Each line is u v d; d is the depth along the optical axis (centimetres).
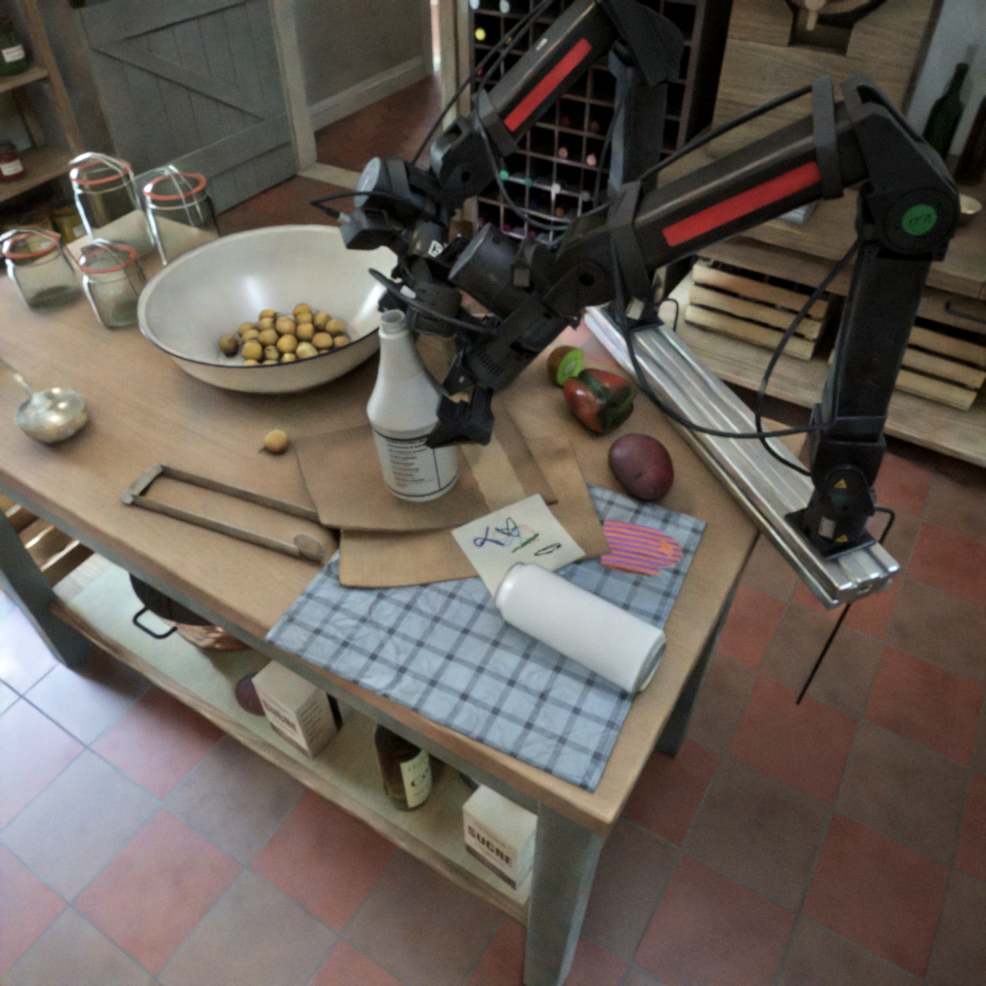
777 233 183.4
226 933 132.6
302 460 97.8
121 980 127.2
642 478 89.3
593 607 74.5
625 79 86.9
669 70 86.7
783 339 62.9
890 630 176.1
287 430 103.5
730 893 136.8
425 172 94.2
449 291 75.1
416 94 429.8
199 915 134.6
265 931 132.9
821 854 141.3
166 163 295.0
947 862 139.6
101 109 294.1
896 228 57.3
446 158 88.8
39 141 275.0
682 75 218.3
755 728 159.4
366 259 119.1
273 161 338.8
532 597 75.9
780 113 195.3
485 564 86.4
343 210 327.7
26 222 274.0
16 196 278.9
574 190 256.6
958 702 162.8
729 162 60.6
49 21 265.1
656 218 62.2
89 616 155.9
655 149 94.6
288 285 122.8
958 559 190.6
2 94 261.3
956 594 183.0
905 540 195.2
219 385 100.5
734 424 97.5
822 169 56.6
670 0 204.3
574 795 68.4
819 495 80.0
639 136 93.0
